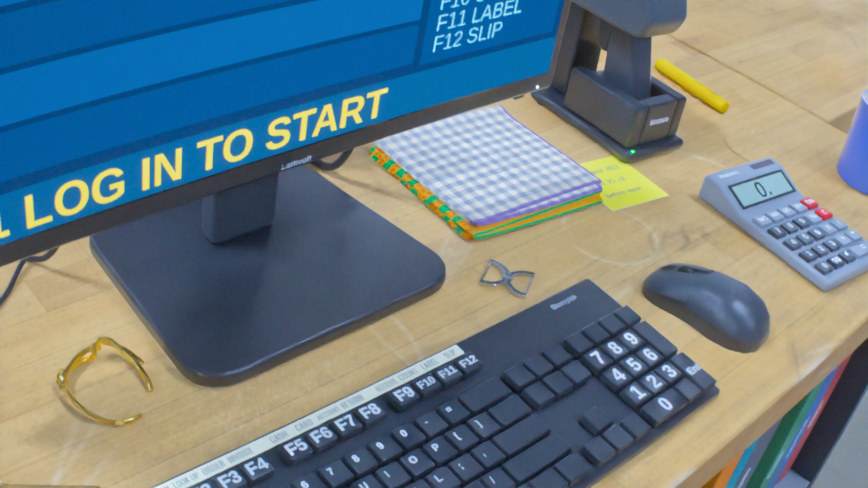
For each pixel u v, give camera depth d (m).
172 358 0.669
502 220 0.869
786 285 0.873
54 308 0.701
